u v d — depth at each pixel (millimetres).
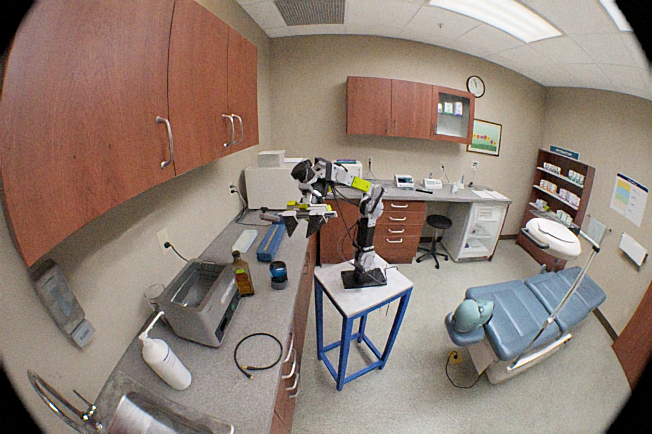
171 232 901
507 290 1137
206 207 1234
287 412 774
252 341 667
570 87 1325
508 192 2605
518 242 2731
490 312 882
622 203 749
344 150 2572
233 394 467
